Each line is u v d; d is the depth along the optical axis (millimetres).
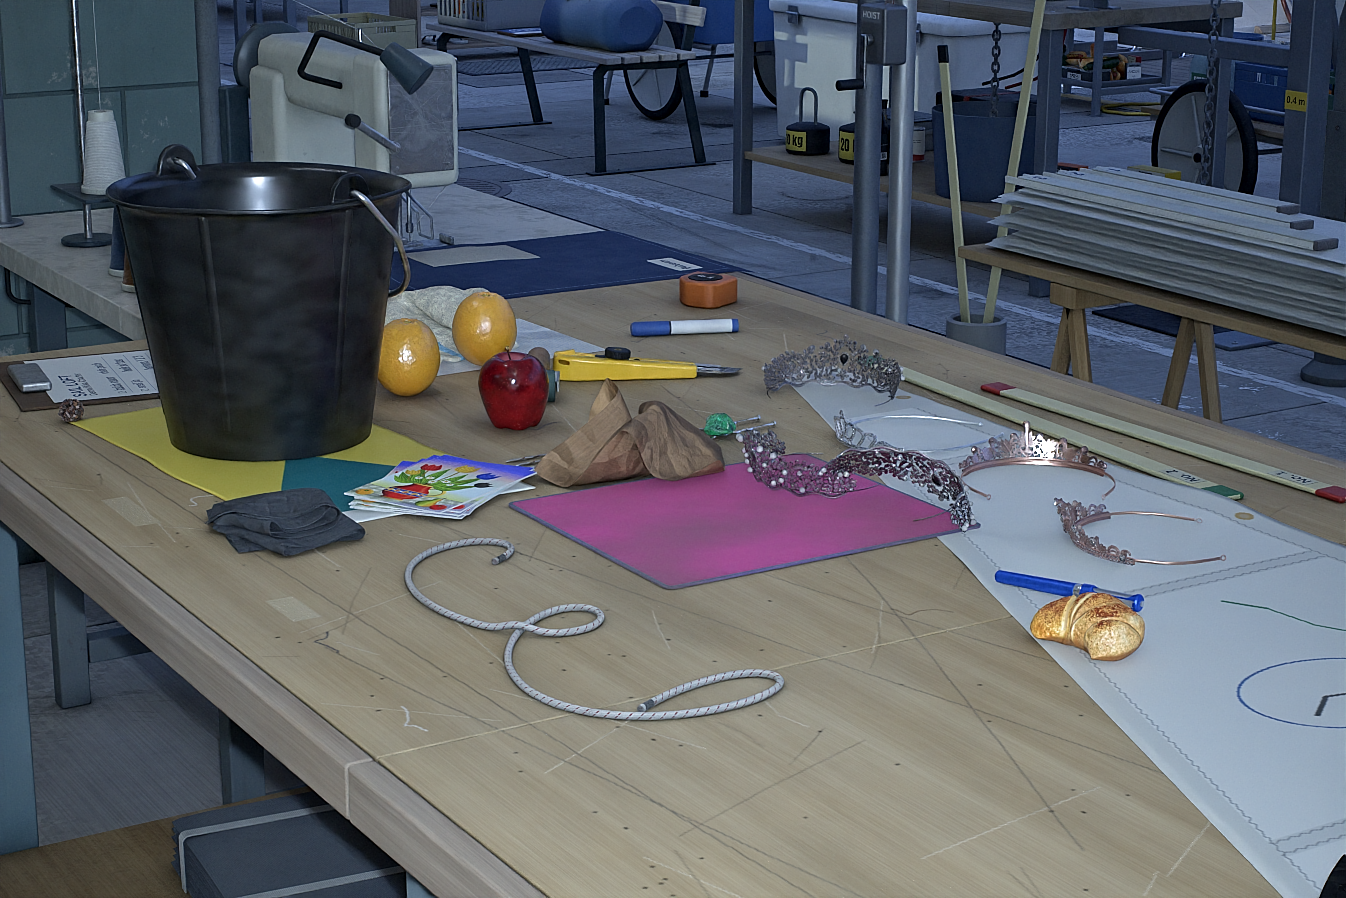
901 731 1772
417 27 12527
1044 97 6901
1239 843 1587
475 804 1646
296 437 2450
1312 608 2032
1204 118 7889
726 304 3179
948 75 4737
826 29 9521
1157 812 1635
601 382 2781
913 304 6955
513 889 1522
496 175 9155
